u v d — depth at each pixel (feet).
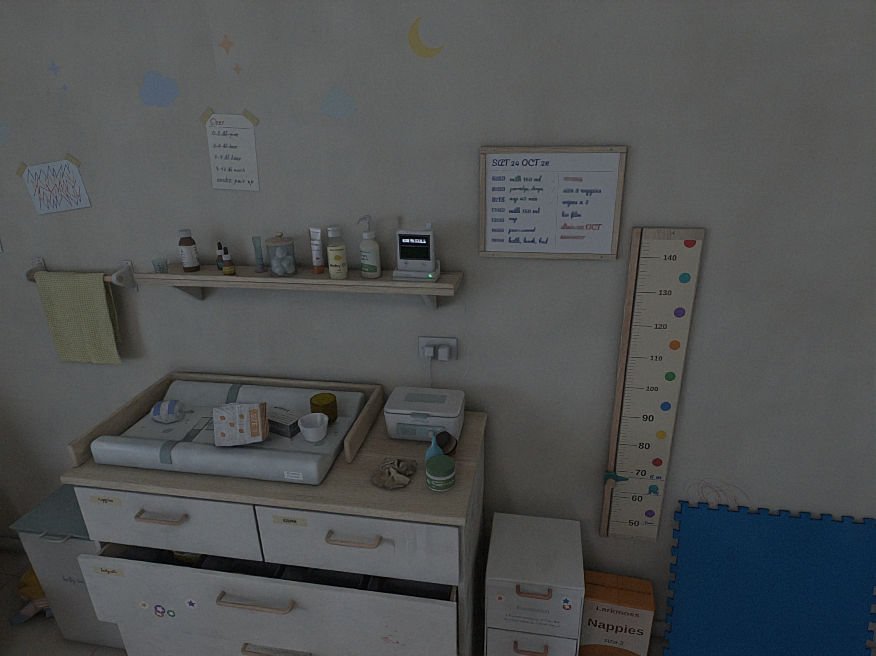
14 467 7.533
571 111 4.725
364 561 4.778
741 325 5.141
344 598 4.731
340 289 5.100
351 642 4.919
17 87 5.512
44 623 6.975
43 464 7.415
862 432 5.316
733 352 5.247
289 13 4.826
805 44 4.269
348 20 4.765
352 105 5.016
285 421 5.319
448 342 5.693
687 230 4.867
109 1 5.052
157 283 5.416
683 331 5.201
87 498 5.086
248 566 5.944
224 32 4.978
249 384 6.219
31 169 5.816
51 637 6.786
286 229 5.572
